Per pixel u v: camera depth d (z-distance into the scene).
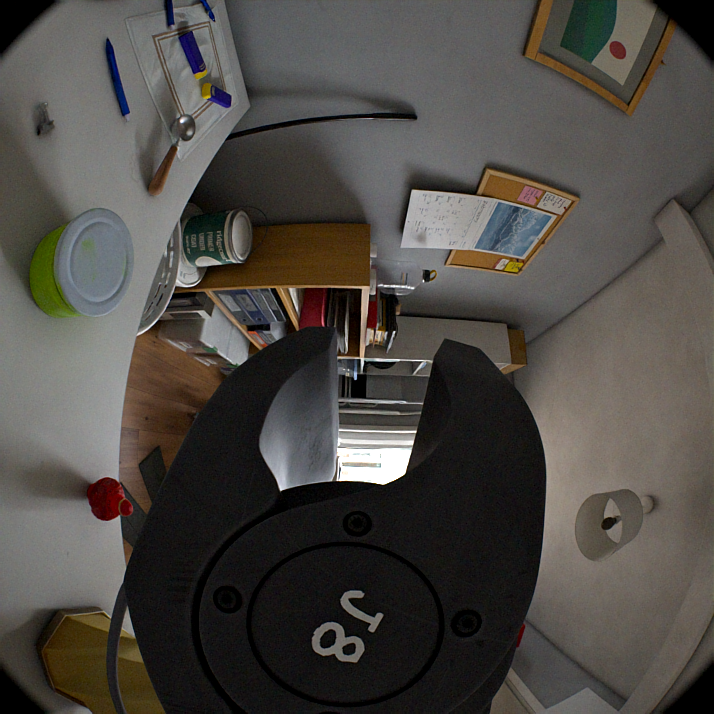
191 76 0.238
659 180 0.401
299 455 0.087
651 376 0.811
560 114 0.401
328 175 0.779
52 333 0.161
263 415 0.058
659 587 0.362
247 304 1.078
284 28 0.282
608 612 0.585
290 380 0.072
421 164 0.712
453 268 1.249
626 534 0.546
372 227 1.026
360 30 0.301
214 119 0.364
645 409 0.835
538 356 1.932
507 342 1.699
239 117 0.454
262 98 0.483
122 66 0.105
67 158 0.116
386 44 0.337
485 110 0.479
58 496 0.146
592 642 0.543
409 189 0.821
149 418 1.150
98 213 0.144
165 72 0.181
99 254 0.159
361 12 0.249
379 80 0.444
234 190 0.813
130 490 0.931
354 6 0.233
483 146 0.601
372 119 0.550
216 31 0.212
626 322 0.994
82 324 0.205
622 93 0.213
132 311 0.292
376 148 0.668
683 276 0.481
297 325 1.249
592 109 0.330
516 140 0.546
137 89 0.156
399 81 0.442
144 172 0.248
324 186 0.826
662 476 0.635
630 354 0.970
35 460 0.127
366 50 0.358
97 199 0.185
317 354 0.084
